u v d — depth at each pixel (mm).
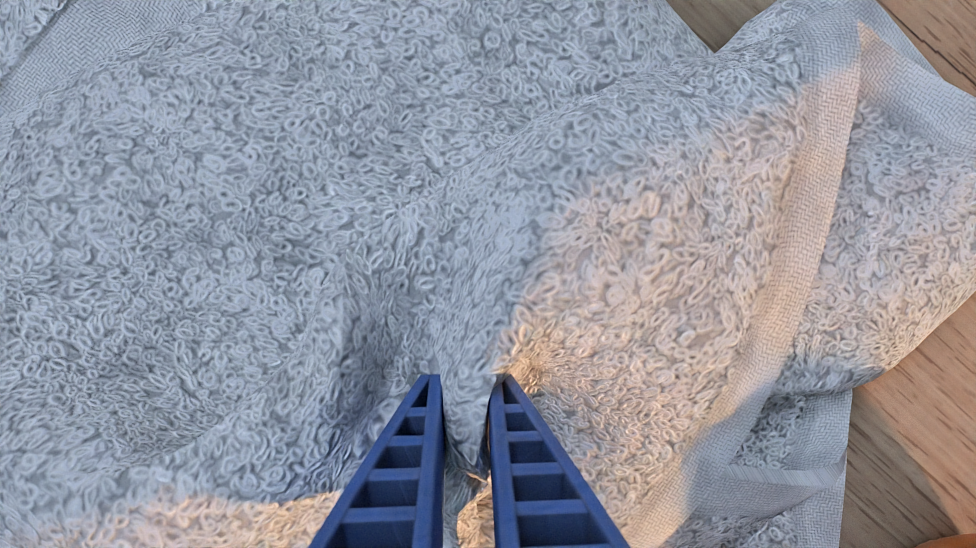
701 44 141
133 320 120
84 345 117
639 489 133
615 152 109
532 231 108
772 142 116
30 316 115
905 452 171
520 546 81
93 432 106
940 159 136
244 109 123
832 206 123
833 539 166
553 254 108
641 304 113
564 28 130
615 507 134
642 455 131
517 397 114
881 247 136
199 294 123
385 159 125
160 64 123
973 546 150
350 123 124
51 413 107
